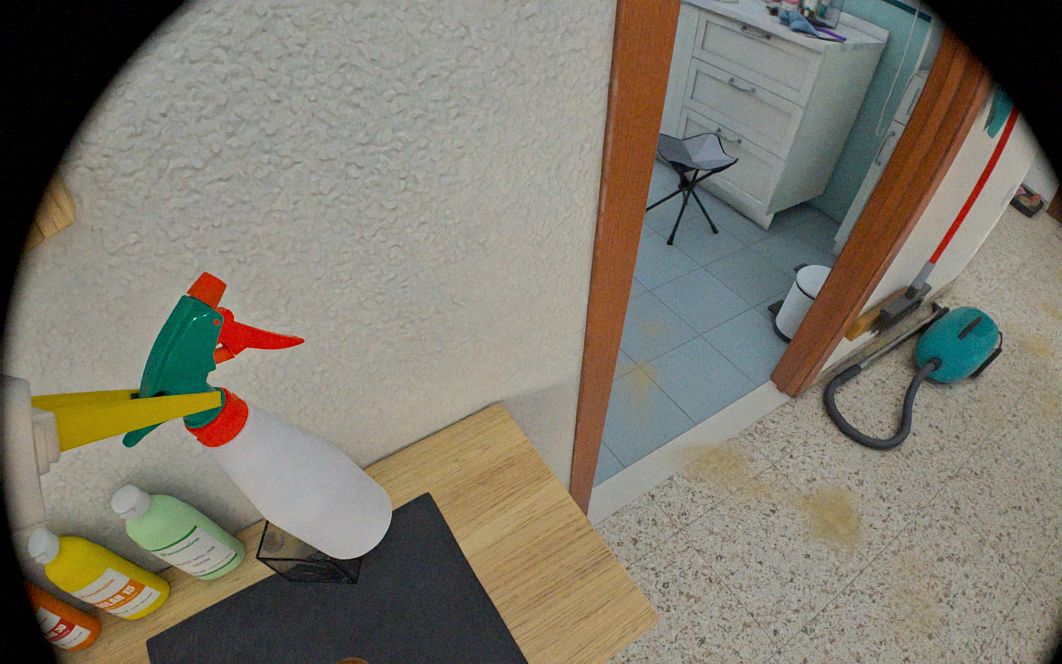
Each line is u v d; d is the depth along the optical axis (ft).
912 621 4.014
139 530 1.270
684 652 3.902
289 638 1.520
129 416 0.643
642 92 1.340
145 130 0.780
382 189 1.168
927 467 4.954
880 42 5.498
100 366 1.036
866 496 4.750
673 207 7.694
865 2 5.471
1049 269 7.365
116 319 0.991
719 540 4.474
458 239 1.409
